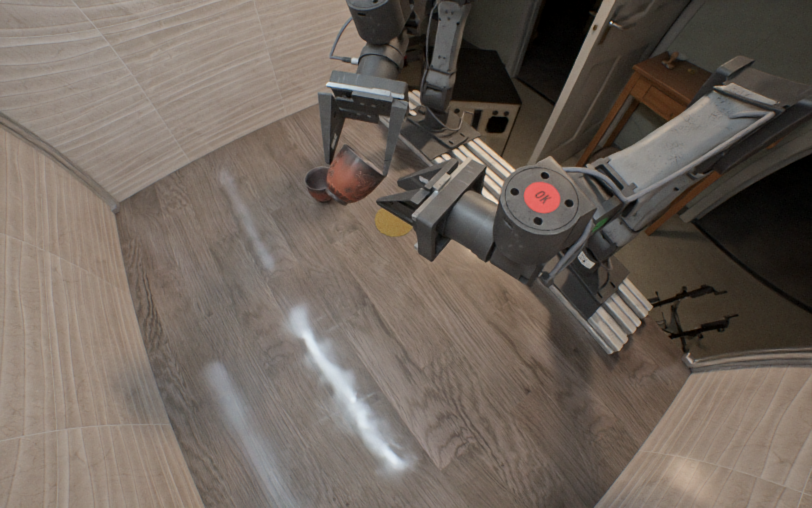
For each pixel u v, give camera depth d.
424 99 0.724
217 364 0.572
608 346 0.589
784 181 2.040
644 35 1.235
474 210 0.297
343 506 0.464
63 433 0.316
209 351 0.583
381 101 0.360
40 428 0.300
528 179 0.221
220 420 0.522
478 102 1.448
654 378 0.569
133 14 0.503
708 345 1.387
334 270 0.678
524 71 2.547
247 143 0.867
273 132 0.890
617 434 0.519
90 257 0.543
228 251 0.693
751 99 0.236
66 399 0.340
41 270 0.409
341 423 0.532
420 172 0.362
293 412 0.538
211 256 0.686
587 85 1.287
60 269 0.446
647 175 0.258
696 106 0.260
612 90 1.547
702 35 1.279
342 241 0.713
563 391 0.563
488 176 0.775
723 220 1.818
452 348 0.604
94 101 0.561
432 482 0.487
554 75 2.555
